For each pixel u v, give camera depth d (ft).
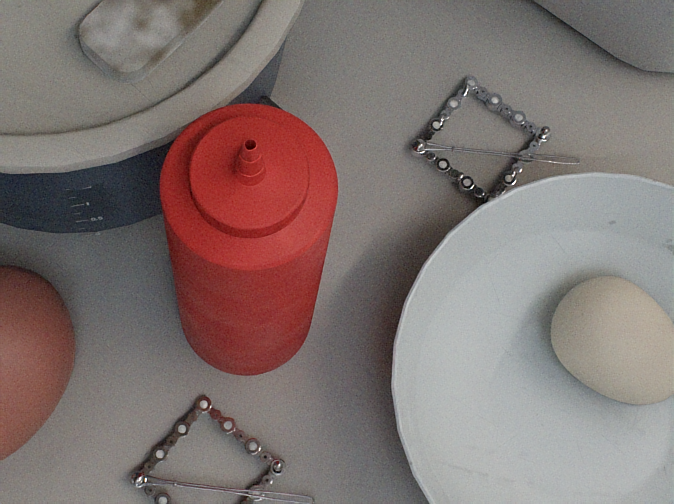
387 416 1.805
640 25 1.845
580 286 1.752
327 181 1.347
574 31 2.001
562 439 1.793
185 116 1.493
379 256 1.872
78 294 1.823
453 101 1.932
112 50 1.535
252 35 1.528
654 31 1.843
